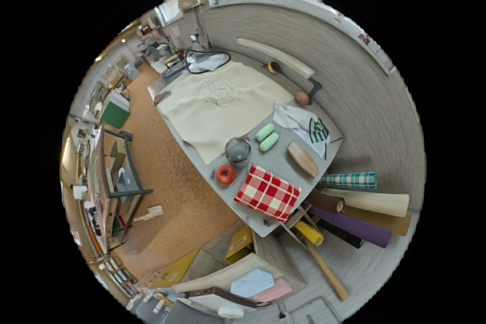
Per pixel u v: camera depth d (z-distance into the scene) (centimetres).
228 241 112.4
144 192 107.5
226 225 124.0
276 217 31.6
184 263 81.0
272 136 37.7
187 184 128.6
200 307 20.5
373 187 20.2
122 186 90.4
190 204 126.3
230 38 35.9
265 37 25.7
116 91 81.0
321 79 29.7
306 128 40.7
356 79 13.6
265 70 45.3
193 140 38.9
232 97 40.7
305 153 36.4
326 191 66.5
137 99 147.2
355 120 28.7
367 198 26.8
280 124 41.6
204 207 126.1
